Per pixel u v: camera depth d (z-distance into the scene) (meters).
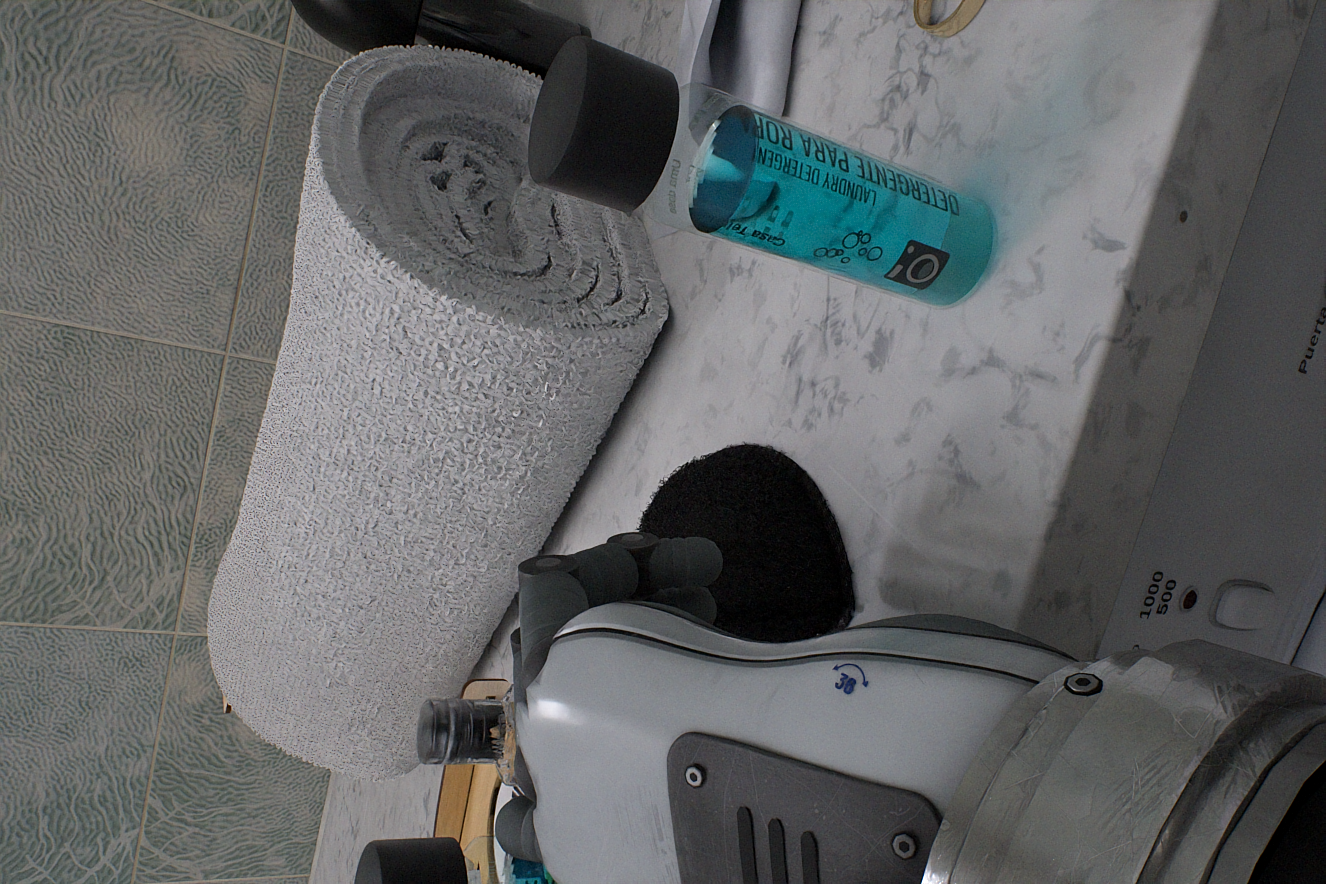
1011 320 0.205
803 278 0.277
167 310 0.603
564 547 0.400
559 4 0.532
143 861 0.683
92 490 0.608
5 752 0.623
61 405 0.588
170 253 0.596
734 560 0.244
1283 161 0.243
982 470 0.205
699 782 0.126
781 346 0.281
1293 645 0.335
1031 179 0.206
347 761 0.475
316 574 0.393
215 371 0.625
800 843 0.117
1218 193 0.188
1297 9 0.185
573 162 0.164
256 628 0.431
